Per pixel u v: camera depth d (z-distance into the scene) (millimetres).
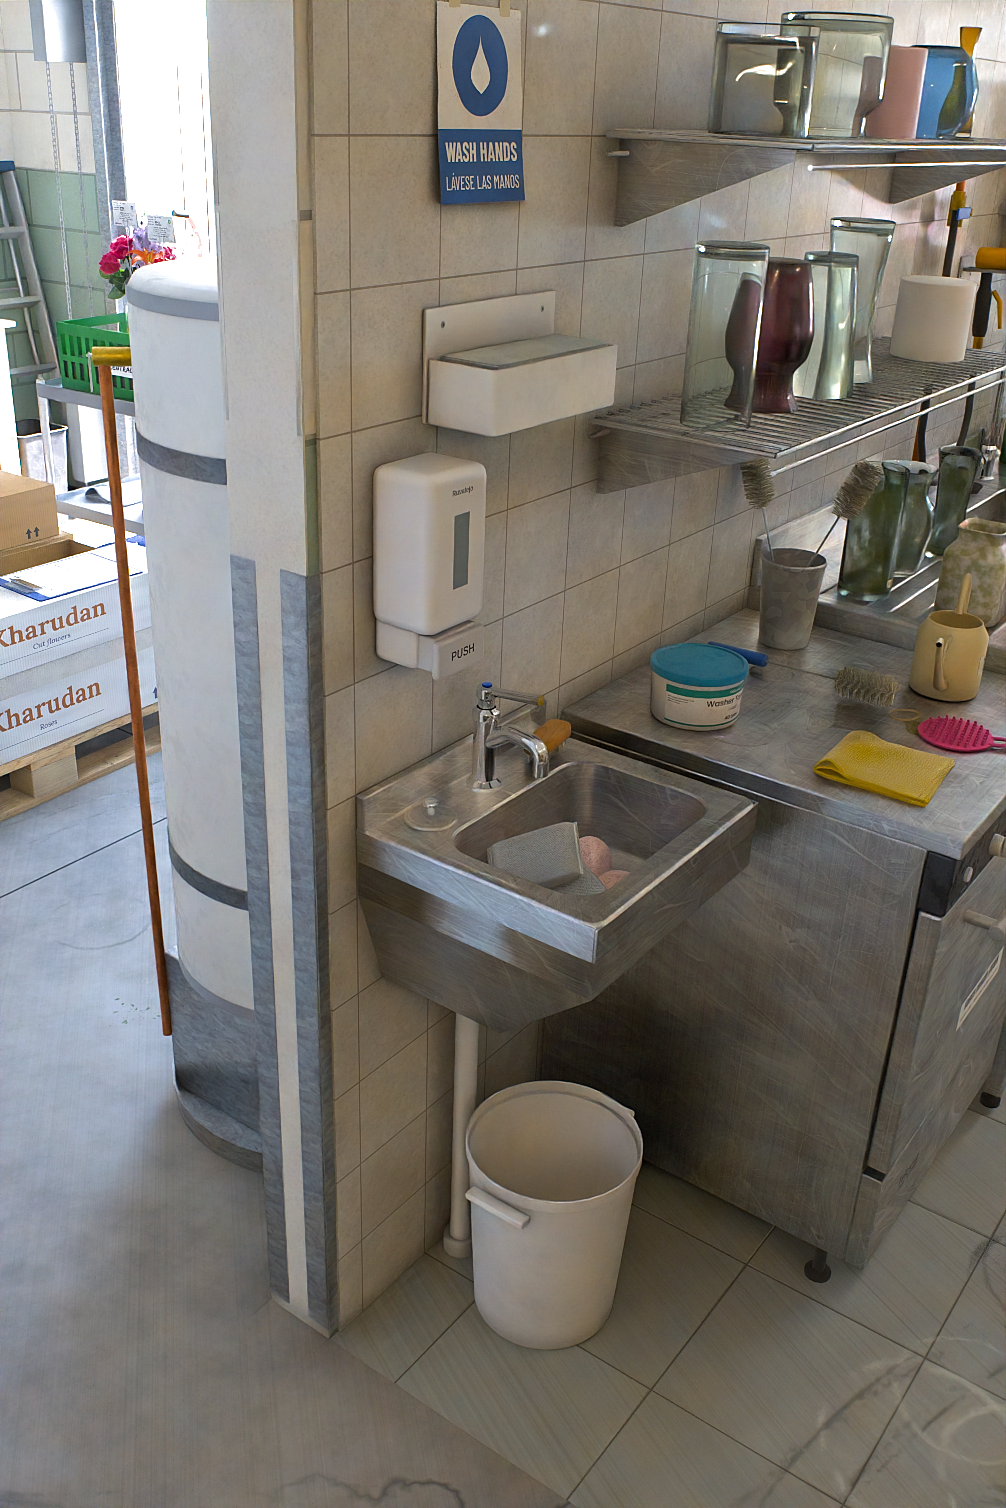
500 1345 2032
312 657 1549
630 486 1904
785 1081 2023
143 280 1824
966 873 1794
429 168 1464
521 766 1879
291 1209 1968
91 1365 1969
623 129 1693
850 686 2096
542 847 1680
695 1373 1998
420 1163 2091
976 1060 2330
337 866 1696
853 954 1876
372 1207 2011
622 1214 1953
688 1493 1821
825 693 2132
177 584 1953
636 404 1961
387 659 1621
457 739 1834
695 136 1626
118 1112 2461
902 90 1923
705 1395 1964
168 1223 2225
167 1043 2643
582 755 1917
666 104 1800
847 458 2677
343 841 1691
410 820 1717
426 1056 2011
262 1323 2051
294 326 1390
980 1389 1986
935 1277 2179
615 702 2070
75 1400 1915
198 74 6312
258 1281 2124
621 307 1854
